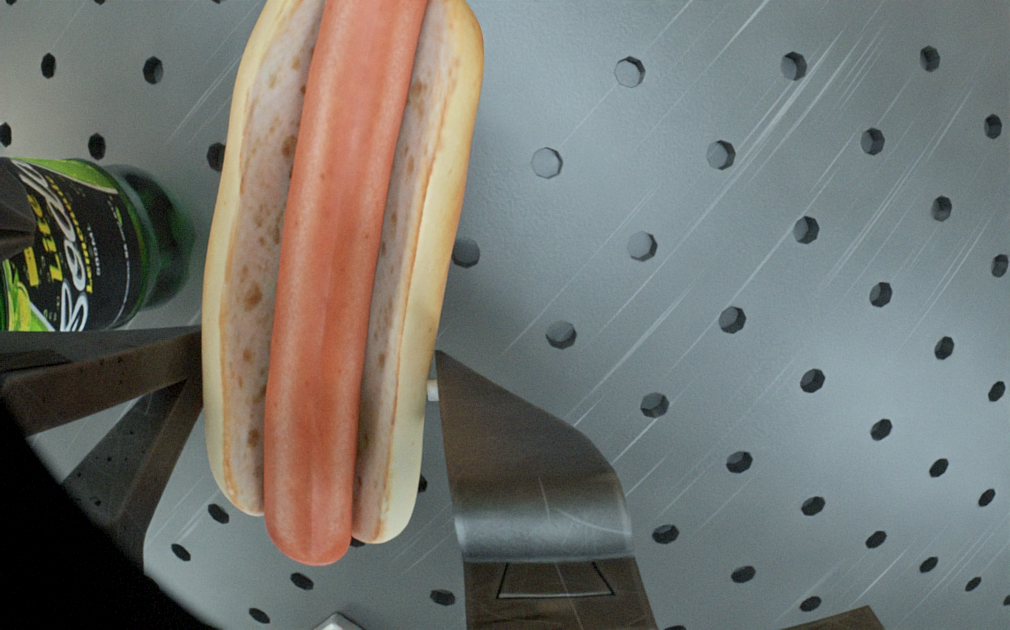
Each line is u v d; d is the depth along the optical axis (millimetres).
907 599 251
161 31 250
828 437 269
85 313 133
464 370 111
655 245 280
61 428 187
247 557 198
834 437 269
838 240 290
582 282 266
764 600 242
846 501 262
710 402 264
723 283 277
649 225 277
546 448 73
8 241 53
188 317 226
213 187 242
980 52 324
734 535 249
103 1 254
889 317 287
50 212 129
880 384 279
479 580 51
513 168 271
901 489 268
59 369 58
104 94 237
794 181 292
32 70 228
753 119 294
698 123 290
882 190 299
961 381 286
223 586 188
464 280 257
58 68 233
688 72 293
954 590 256
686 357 267
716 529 249
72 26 239
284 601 195
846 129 302
